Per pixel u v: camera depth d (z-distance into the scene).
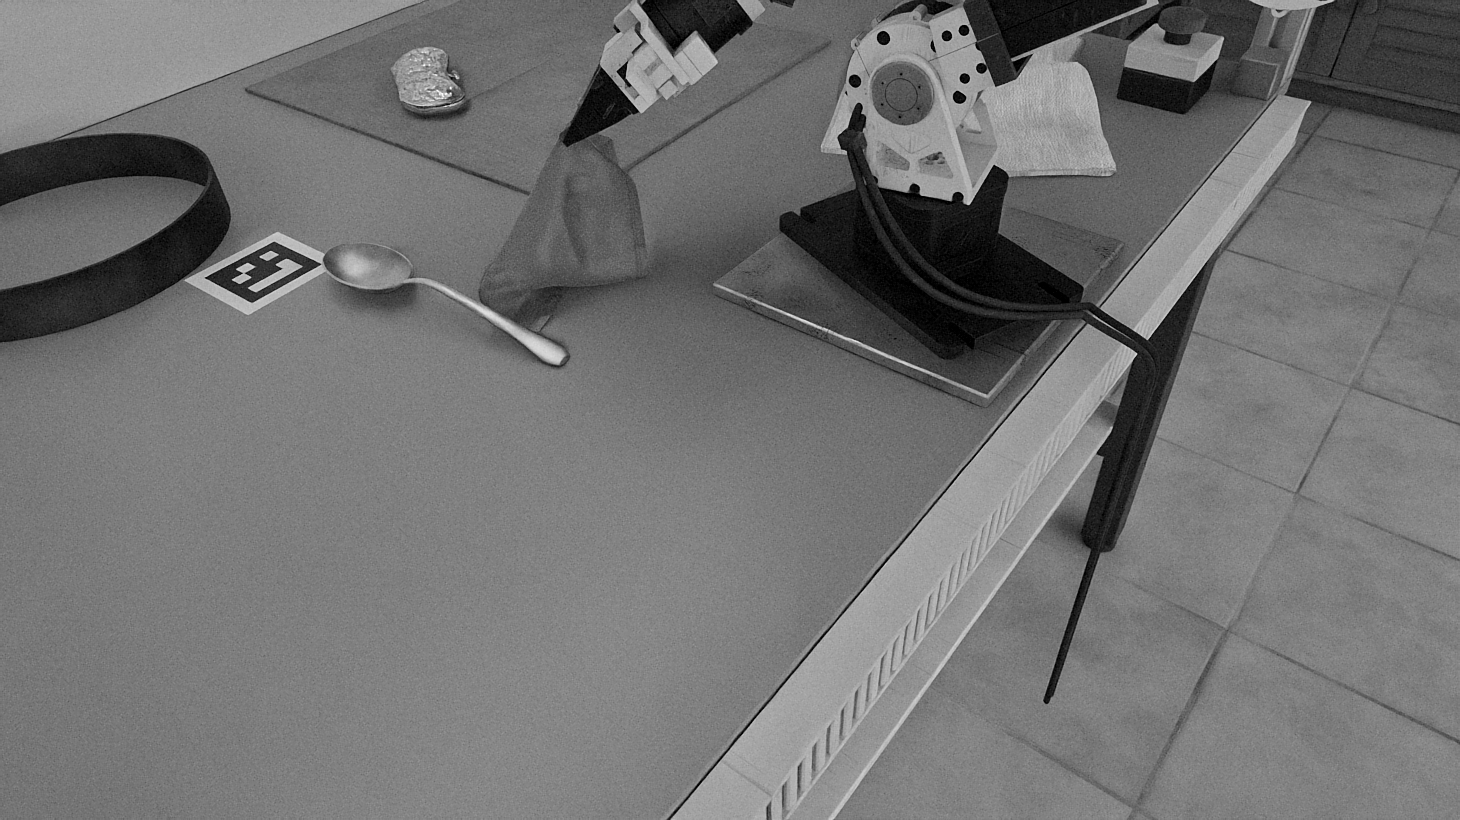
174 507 0.595
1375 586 1.384
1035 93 0.940
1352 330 1.820
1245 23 2.517
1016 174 0.855
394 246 0.812
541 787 0.451
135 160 0.913
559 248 0.714
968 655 1.324
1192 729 1.230
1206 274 1.128
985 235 0.700
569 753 0.463
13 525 0.589
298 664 0.506
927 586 0.532
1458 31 2.250
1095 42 1.078
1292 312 1.868
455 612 0.528
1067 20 0.558
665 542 0.559
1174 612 1.364
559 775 0.455
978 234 0.695
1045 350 0.677
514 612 0.526
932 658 1.047
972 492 0.583
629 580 0.539
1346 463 1.565
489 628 0.519
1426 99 2.355
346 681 0.498
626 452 0.616
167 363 0.704
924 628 0.560
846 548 0.551
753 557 0.548
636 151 0.915
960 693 1.281
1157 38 0.942
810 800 0.934
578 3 1.222
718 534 0.562
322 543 0.568
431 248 0.808
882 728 0.988
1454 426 1.619
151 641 0.521
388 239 0.821
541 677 0.495
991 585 1.117
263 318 0.741
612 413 0.645
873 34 0.619
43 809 0.452
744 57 1.073
